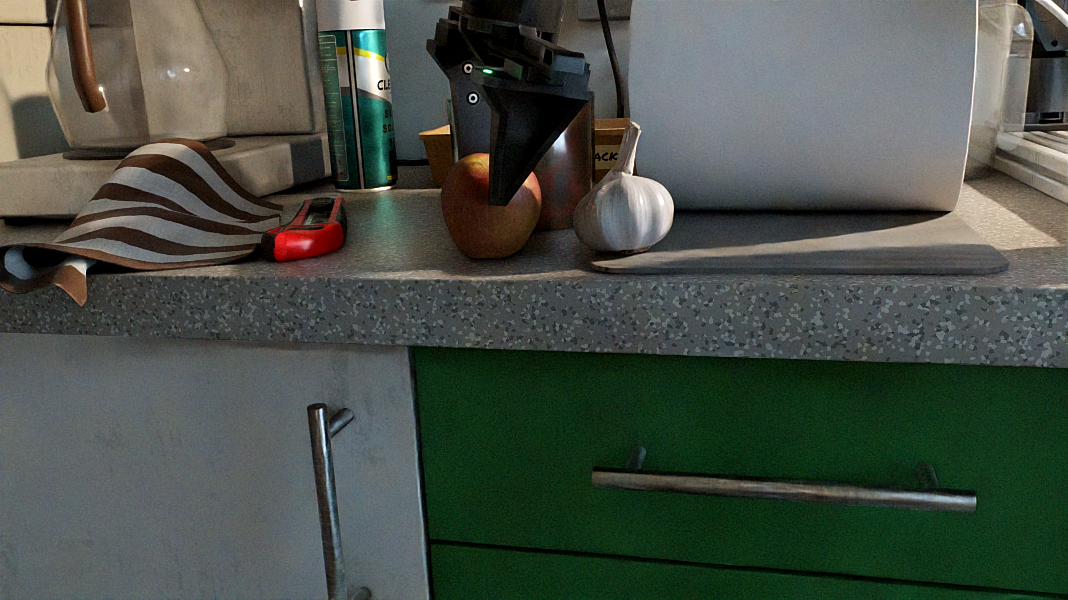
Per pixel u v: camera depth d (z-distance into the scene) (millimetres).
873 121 590
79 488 702
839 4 583
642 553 602
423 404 614
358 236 689
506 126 524
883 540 561
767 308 504
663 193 561
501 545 633
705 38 605
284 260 614
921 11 568
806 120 601
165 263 619
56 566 727
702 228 640
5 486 719
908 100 579
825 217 658
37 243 603
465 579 639
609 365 576
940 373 530
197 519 682
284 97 962
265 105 969
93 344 667
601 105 1125
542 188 661
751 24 597
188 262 619
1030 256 534
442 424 615
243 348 637
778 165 626
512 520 619
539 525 615
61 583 730
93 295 608
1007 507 539
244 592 688
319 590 671
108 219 662
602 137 874
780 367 551
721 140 624
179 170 748
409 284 552
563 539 614
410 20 1156
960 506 501
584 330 532
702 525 587
